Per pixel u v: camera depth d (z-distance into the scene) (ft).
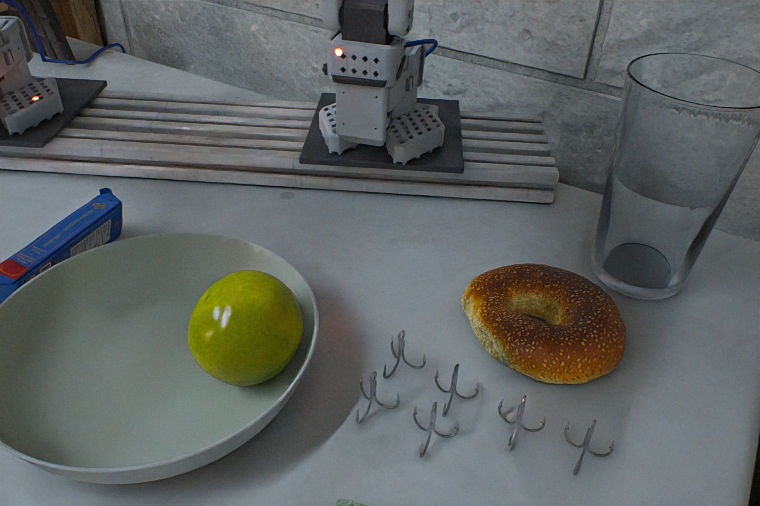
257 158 1.805
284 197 1.823
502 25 2.157
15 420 1.139
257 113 2.028
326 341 1.372
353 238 1.674
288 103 2.081
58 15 3.130
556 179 1.778
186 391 1.236
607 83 2.073
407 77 1.765
